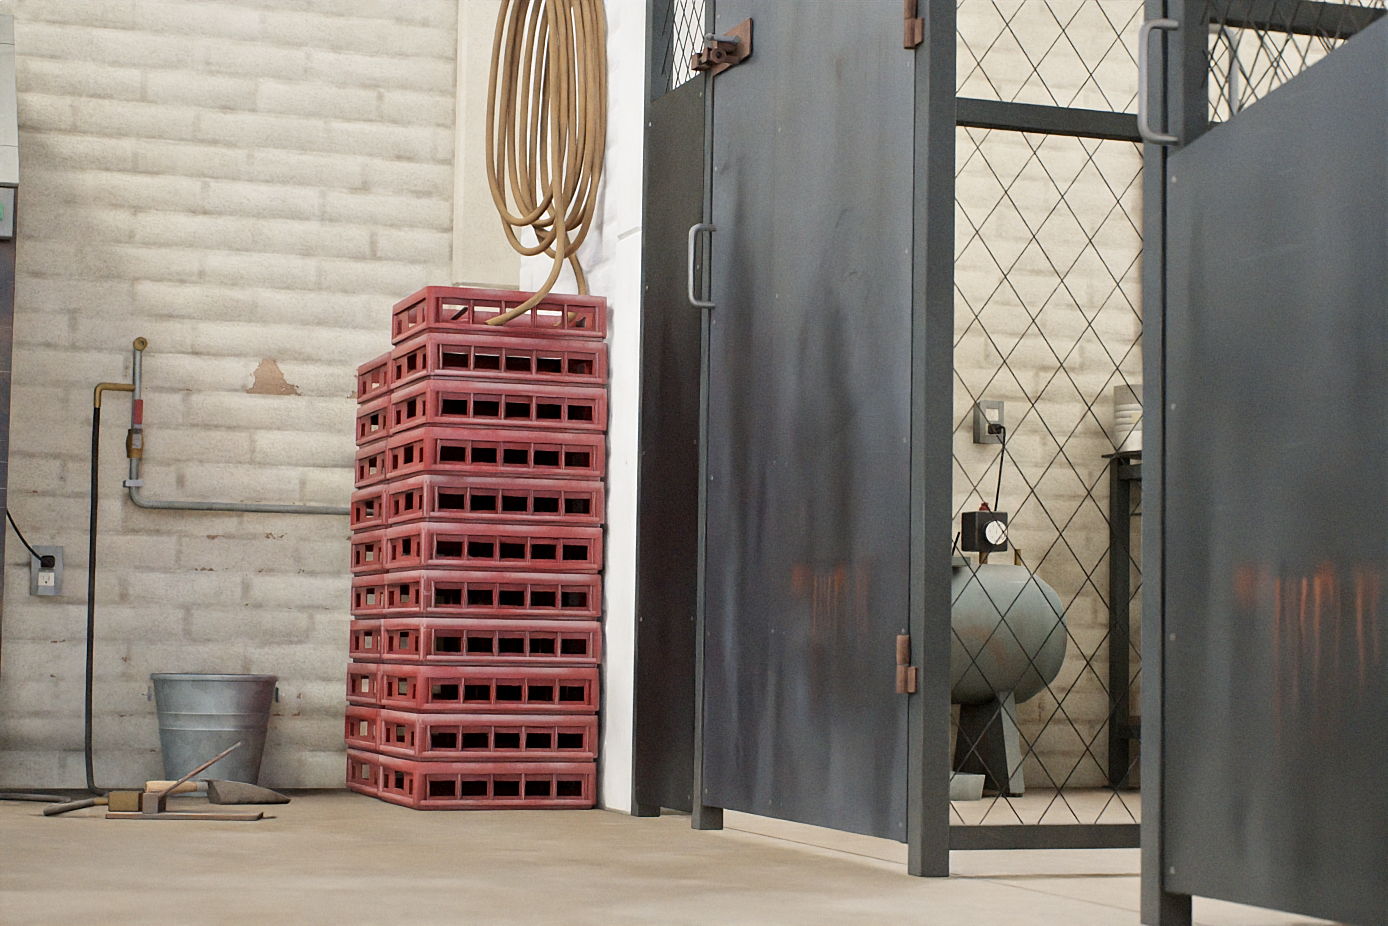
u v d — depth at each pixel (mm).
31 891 3489
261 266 6161
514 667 5425
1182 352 3264
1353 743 2873
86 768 5775
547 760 5445
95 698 5967
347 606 6180
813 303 4461
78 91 6047
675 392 5135
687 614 5012
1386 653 2821
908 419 4059
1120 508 6810
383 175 6274
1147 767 3299
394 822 4976
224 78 6164
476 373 5442
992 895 3666
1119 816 5550
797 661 4464
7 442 5295
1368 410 2872
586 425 5514
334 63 6252
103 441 6011
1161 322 3314
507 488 5450
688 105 5132
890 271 4150
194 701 5679
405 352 5608
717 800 4823
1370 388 2870
